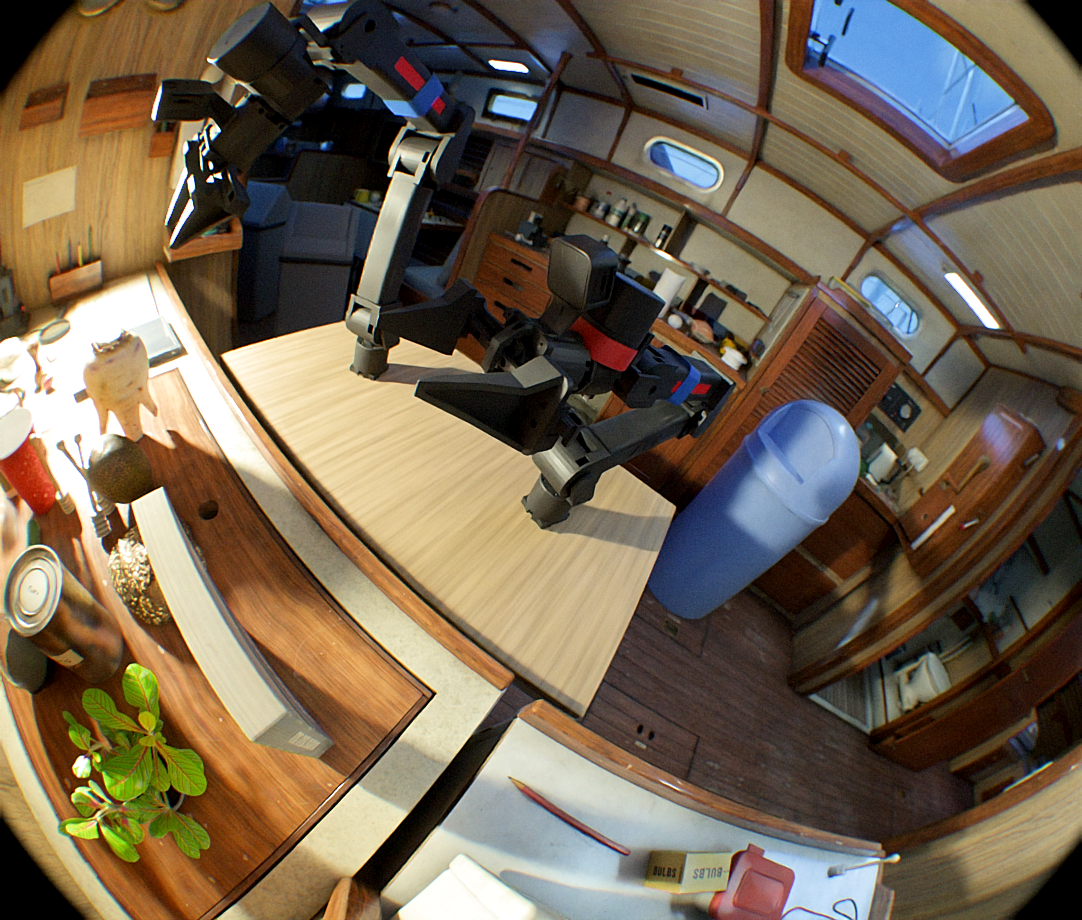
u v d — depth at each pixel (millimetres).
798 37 365
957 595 831
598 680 369
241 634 148
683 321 1847
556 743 288
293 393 486
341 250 1354
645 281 2176
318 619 285
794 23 323
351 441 475
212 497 305
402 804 197
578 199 1947
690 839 230
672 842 226
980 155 245
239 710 85
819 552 1556
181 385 373
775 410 1220
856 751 1155
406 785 211
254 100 145
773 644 1592
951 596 855
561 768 269
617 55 946
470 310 277
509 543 467
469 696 296
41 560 83
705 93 962
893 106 404
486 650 353
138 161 294
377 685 268
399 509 433
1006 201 280
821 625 1518
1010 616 1047
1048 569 836
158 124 273
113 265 394
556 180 1759
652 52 822
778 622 1733
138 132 241
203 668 87
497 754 262
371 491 433
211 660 91
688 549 1419
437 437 555
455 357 751
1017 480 657
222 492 316
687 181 1528
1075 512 642
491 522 480
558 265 247
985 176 290
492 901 94
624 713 1092
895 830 709
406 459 496
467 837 193
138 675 127
